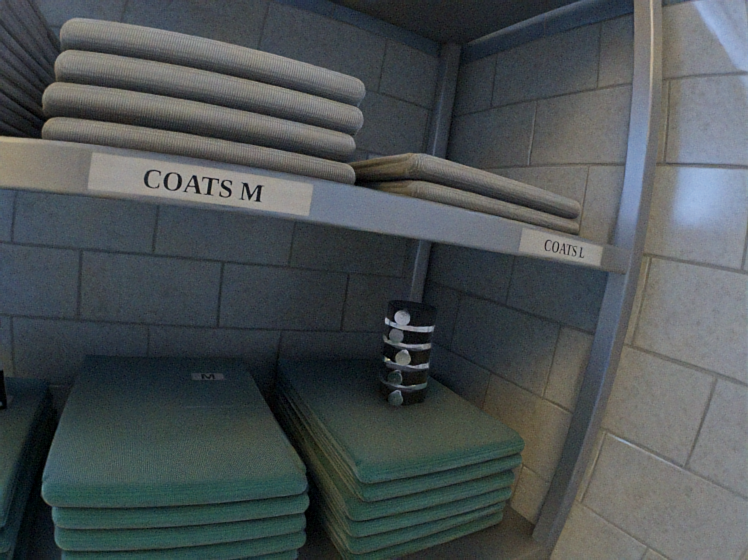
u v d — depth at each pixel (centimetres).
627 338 40.9
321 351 68.1
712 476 30.3
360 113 27.9
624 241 37.8
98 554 23.9
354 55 60.9
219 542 28.5
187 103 22.5
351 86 27.0
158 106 21.6
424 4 54.1
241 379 48.6
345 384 52.9
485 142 63.3
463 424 45.6
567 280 48.7
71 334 49.5
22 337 46.1
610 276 39.0
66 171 15.8
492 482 41.9
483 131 63.8
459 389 64.6
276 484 30.2
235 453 32.6
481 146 64.1
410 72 65.9
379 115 64.9
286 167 26.1
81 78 19.3
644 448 37.5
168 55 21.4
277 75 24.7
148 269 53.3
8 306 44.5
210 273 57.6
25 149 14.7
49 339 48.0
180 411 37.6
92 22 18.6
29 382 41.7
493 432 44.4
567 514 41.8
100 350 51.8
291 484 30.7
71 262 48.1
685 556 30.4
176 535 26.7
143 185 17.6
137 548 25.1
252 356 62.8
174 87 21.9
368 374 58.0
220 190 19.4
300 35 56.4
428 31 62.8
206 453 31.6
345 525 35.6
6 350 45.0
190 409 38.4
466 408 50.5
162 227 53.3
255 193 20.2
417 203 24.8
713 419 31.4
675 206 36.8
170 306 55.7
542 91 53.1
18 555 23.1
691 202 35.2
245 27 52.5
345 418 43.1
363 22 60.4
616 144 43.1
